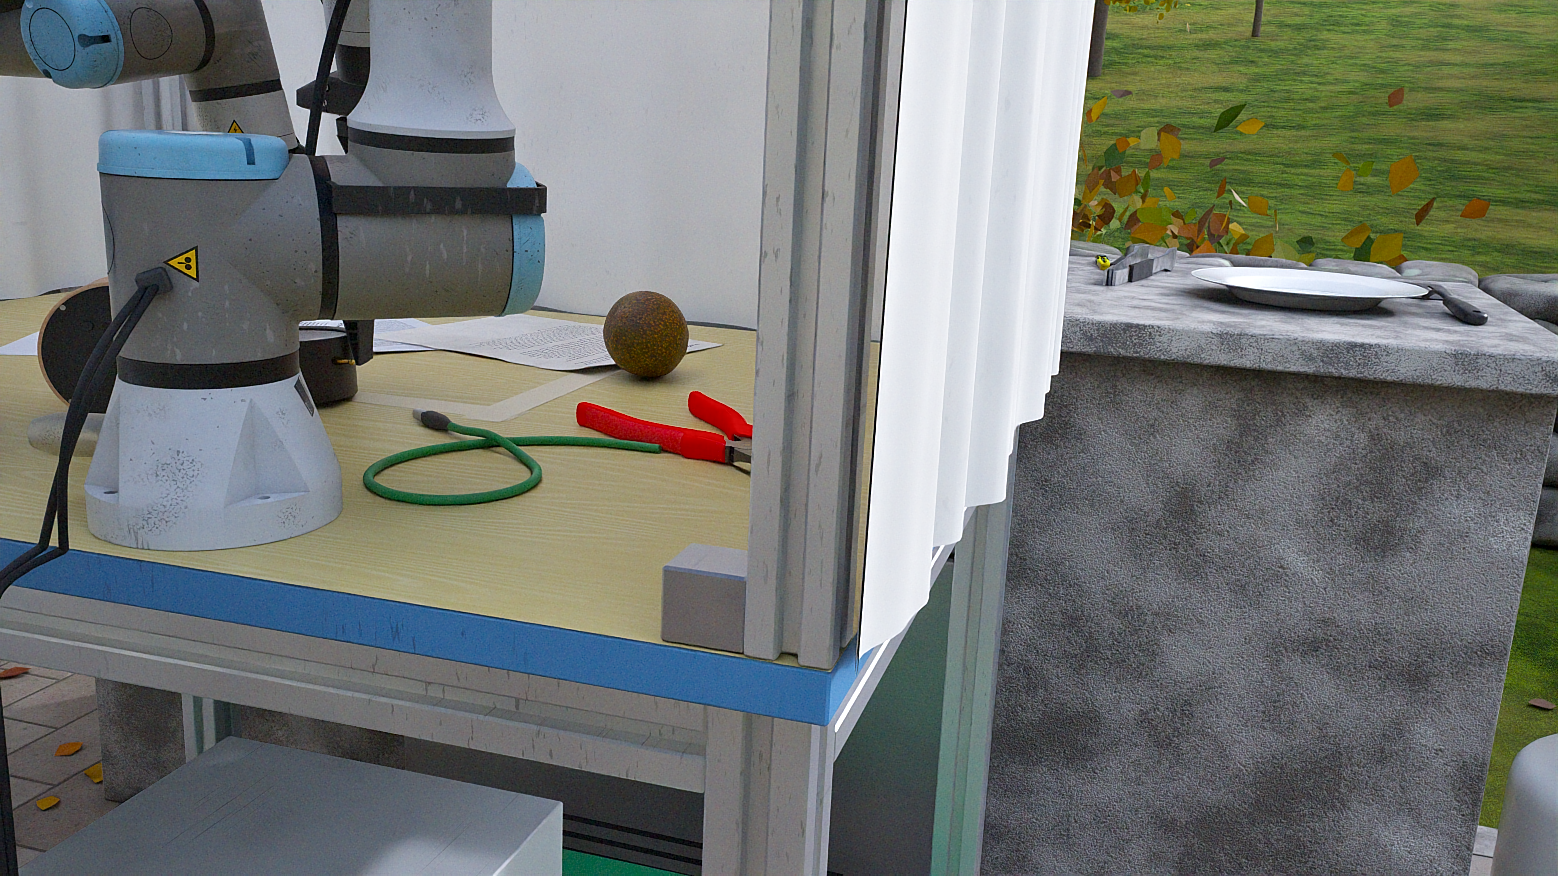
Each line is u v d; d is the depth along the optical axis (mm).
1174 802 1538
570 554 689
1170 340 1386
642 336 1090
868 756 1624
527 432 937
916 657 1576
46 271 1443
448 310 736
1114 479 1476
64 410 939
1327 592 1433
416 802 1110
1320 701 1461
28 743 2236
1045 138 972
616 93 1403
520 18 1440
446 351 1219
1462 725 1421
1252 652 1472
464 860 1030
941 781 1398
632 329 1090
